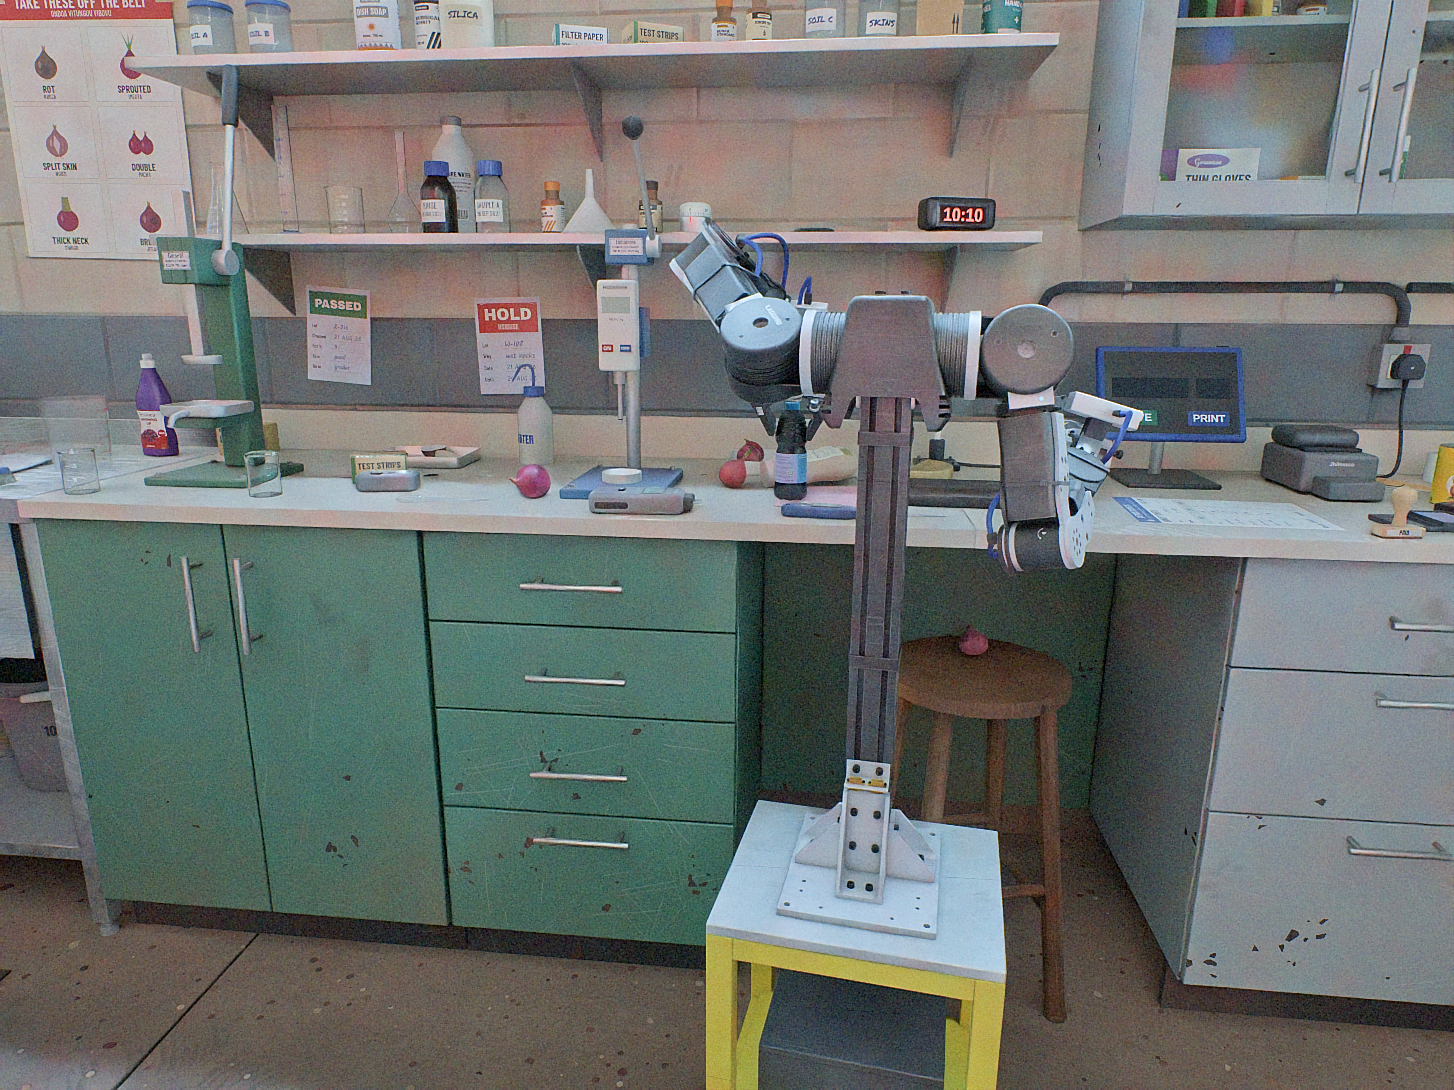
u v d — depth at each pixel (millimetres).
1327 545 1365
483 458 2060
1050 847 1592
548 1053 1579
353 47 1966
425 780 1666
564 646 1571
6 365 2235
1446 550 1347
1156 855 1734
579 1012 1672
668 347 2047
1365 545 1358
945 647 1720
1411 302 1859
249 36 1805
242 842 1744
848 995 1365
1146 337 1930
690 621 1534
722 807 1612
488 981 1747
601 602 1543
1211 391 1770
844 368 1085
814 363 1098
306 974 1763
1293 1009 1661
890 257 1949
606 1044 1599
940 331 1065
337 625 1609
